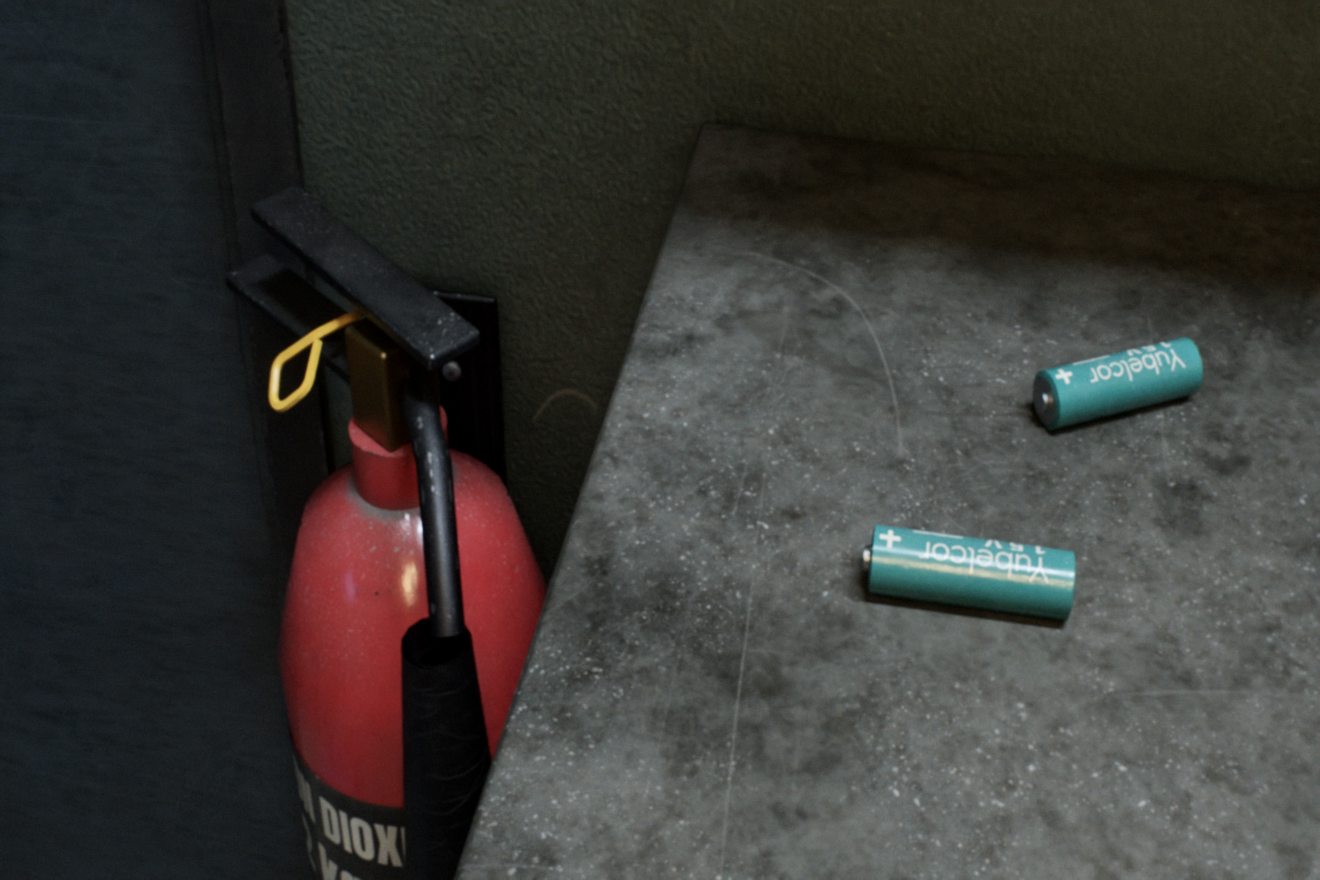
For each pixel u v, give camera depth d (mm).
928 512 396
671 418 425
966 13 528
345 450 669
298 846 855
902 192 522
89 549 776
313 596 566
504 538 577
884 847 315
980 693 348
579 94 569
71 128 657
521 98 574
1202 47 517
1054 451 415
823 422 424
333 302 591
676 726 340
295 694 582
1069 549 385
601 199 588
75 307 704
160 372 713
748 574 377
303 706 579
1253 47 514
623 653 357
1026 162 540
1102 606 370
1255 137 529
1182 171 540
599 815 321
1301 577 378
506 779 328
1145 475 408
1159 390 424
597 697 346
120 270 689
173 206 667
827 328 459
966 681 351
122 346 709
